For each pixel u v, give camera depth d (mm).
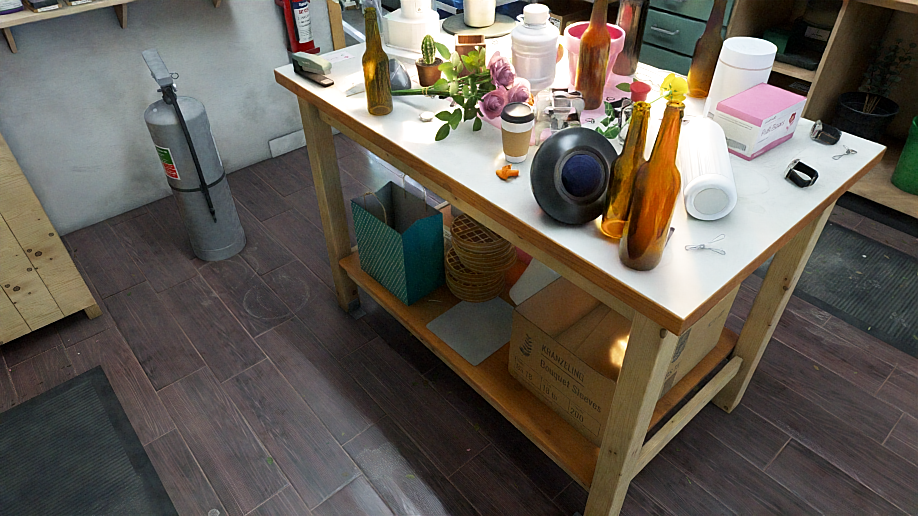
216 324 2074
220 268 2306
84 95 2285
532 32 1333
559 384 1408
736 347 1628
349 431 1733
